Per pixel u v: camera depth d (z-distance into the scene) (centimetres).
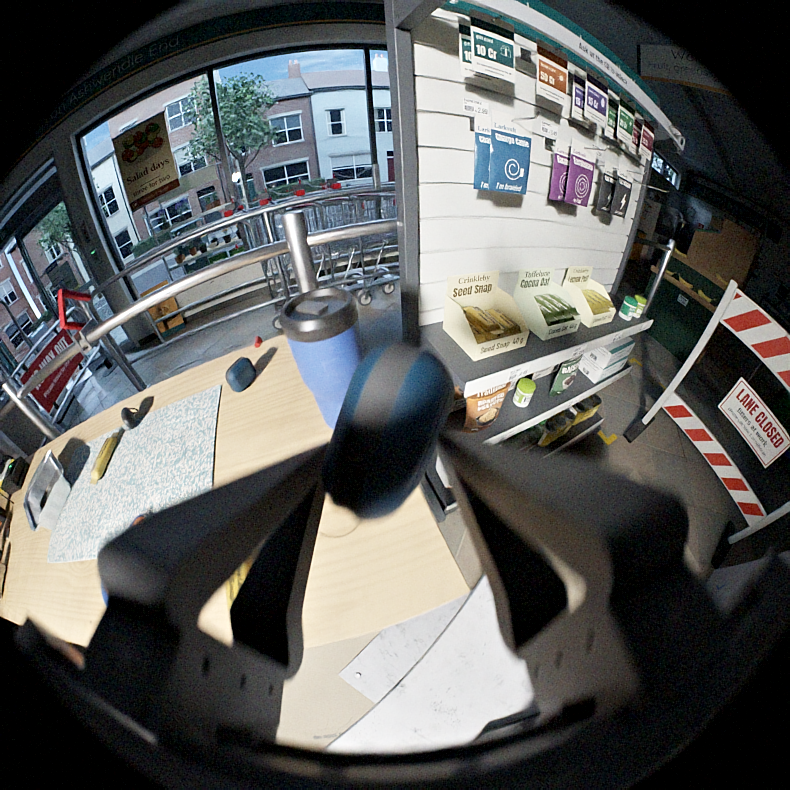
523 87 25.7
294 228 42.6
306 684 53.8
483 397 60.6
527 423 70.5
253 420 37.5
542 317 57.0
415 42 17.4
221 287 230.1
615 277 79.3
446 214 45.9
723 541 56.6
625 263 72.8
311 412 38.1
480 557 6.3
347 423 6.7
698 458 95.6
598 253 67.1
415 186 38.4
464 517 7.4
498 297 60.7
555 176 38.0
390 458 6.5
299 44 81.3
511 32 12.3
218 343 195.7
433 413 6.8
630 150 34.6
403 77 22.0
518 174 32.8
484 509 6.8
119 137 68.9
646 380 143.2
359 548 25.1
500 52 16.0
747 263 71.1
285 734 37.6
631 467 101.8
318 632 18.9
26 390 25.4
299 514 6.9
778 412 73.0
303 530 6.5
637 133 29.9
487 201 45.9
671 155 221.6
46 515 17.9
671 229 320.3
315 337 23.2
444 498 90.8
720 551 54.2
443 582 22.3
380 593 21.8
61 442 34.1
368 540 25.7
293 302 25.8
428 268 54.1
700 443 77.0
